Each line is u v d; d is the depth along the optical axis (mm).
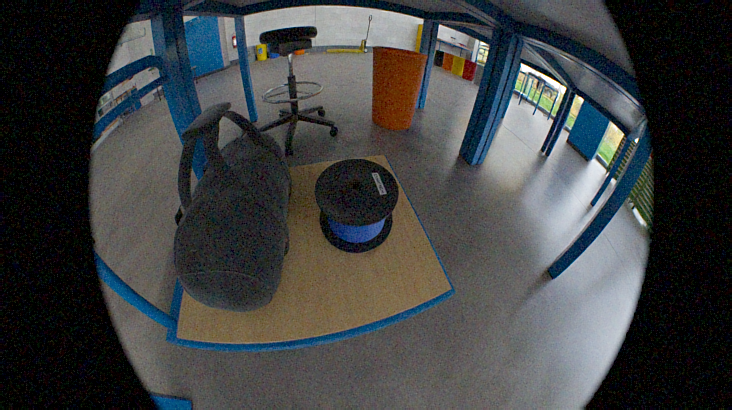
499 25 555
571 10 166
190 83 413
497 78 727
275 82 2183
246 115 1361
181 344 179
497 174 1043
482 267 590
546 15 290
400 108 1166
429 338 429
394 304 327
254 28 4027
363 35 5370
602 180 1570
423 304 334
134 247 378
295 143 1056
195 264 168
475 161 1043
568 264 448
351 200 381
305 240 407
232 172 217
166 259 425
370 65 3378
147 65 149
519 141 1582
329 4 924
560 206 890
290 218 444
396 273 374
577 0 118
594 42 185
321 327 284
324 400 300
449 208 792
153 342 209
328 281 348
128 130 1440
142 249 396
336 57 4145
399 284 357
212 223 196
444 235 687
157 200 601
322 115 1330
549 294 481
